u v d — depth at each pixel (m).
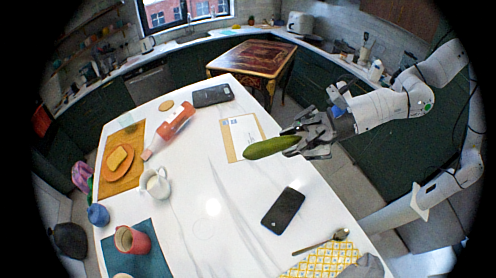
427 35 0.506
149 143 0.592
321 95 1.659
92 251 0.802
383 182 1.255
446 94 0.488
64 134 1.017
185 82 1.868
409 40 0.817
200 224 0.414
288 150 0.340
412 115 0.216
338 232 0.394
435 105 0.599
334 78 1.389
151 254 0.333
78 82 1.170
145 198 0.445
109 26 0.966
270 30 1.835
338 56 1.309
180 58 1.586
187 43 1.507
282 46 1.455
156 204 0.437
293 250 0.375
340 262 0.338
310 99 1.864
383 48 1.127
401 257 0.898
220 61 1.169
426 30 0.489
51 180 0.745
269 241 0.393
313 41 1.518
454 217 0.461
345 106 0.245
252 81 1.101
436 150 0.673
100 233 0.329
